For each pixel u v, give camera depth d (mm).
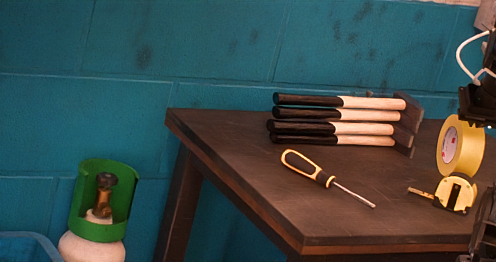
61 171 2687
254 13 2745
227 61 2763
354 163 2641
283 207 2337
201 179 2719
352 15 2865
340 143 2713
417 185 2605
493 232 2077
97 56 2614
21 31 2515
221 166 2498
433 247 2398
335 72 2909
